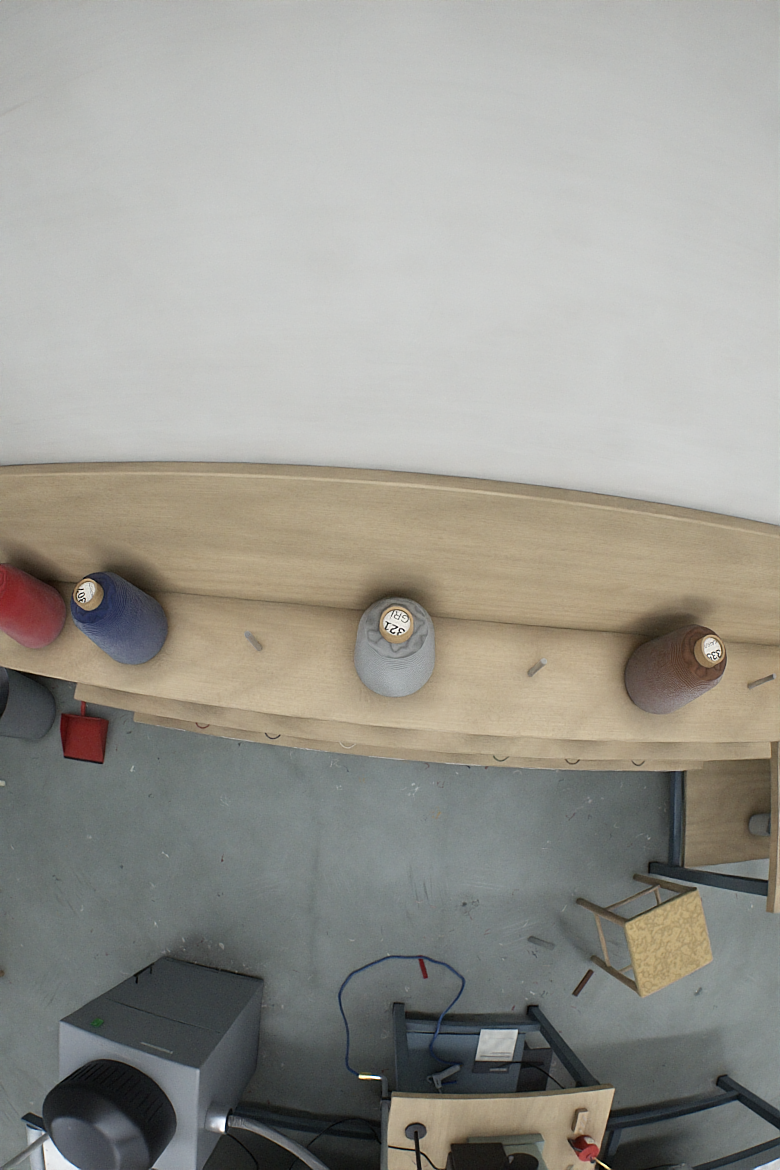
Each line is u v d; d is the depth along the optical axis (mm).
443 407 407
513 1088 1371
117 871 1914
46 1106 717
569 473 466
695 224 210
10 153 184
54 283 290
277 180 229
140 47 141
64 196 224
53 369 379
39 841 1949
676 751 1044
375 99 180
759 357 285
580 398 372
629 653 791
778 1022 1472
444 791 2043
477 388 381
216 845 1970
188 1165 814
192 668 799
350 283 300
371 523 568
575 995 1671
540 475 476
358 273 292
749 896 1763
